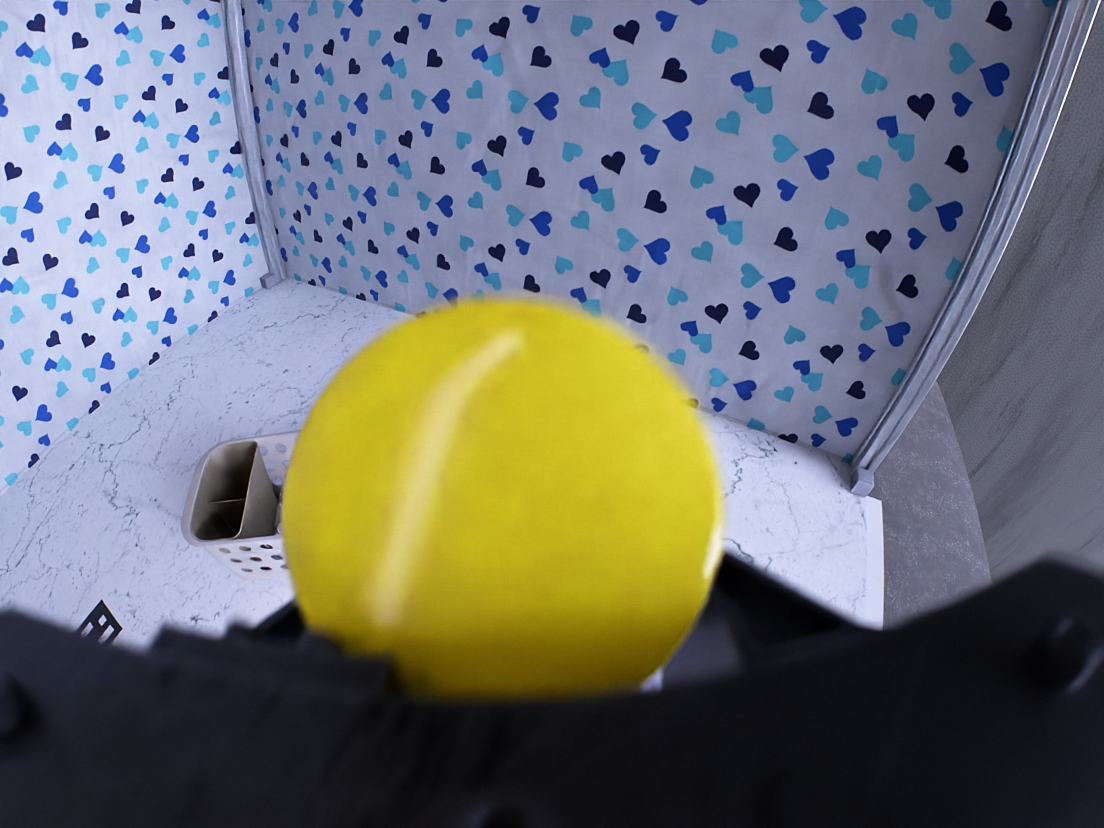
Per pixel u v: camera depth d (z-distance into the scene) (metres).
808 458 0.607
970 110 0.277
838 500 0.550
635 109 0.450
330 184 0.706
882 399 0.518
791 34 0.325
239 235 0.791
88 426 0.549
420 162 0.610
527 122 0.511
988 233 0.317
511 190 0.583
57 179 0.391
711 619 0.056
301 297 0.865
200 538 0.364
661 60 0.401
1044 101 0.212
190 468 0.520
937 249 0.380
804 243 0.459
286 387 0.658
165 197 0.595
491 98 0.507
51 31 0.276
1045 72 0.197
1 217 0.327
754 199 0.457
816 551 0.491
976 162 0.303
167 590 0.385
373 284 0.815
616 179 0.515
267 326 0.783
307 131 0.650
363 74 0.543
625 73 0.427
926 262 0.395
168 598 0.379
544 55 0.446
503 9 0.421
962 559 1.326
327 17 0.494
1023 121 0.244
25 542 0.367
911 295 0.426
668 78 0.412
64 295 0.470
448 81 0.510
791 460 0.603
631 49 0.406
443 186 0.621
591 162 0.514
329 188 0.713
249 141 0.691
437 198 0.639
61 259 0.445
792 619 0.066
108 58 0.376
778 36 0.332
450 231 0.667
